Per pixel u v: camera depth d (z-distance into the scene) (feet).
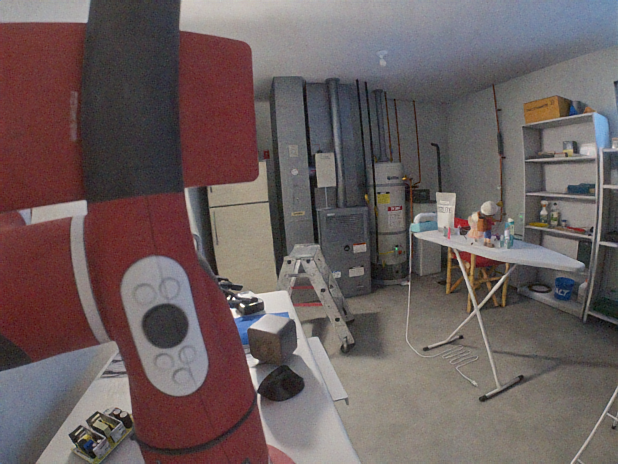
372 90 10.304
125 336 0.540
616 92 4.658
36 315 0.498
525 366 4.680
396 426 3.952
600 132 4.931
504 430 3.302
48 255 0.546
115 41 0.448
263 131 10.552
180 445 0.568
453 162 12.399
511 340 5.734
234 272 8.937
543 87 6.888
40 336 0.511
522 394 3.948
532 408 3.544
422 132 12.133
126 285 0.525
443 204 5.811
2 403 0.900
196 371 0.602
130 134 0.502
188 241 0.646
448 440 3.432
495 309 7.457
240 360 0.807
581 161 6.160
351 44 6.409
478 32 5.297
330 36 5.949
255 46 6.141
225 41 0.781
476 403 4.078
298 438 1.241
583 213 6.340
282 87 8.420
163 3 0.499
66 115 0.517
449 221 5.662
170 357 0.558
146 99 0.514
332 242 9.331
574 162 6.410
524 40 5.238
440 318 7.530
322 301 6.392
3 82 0.392
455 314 7.617
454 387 4.640
